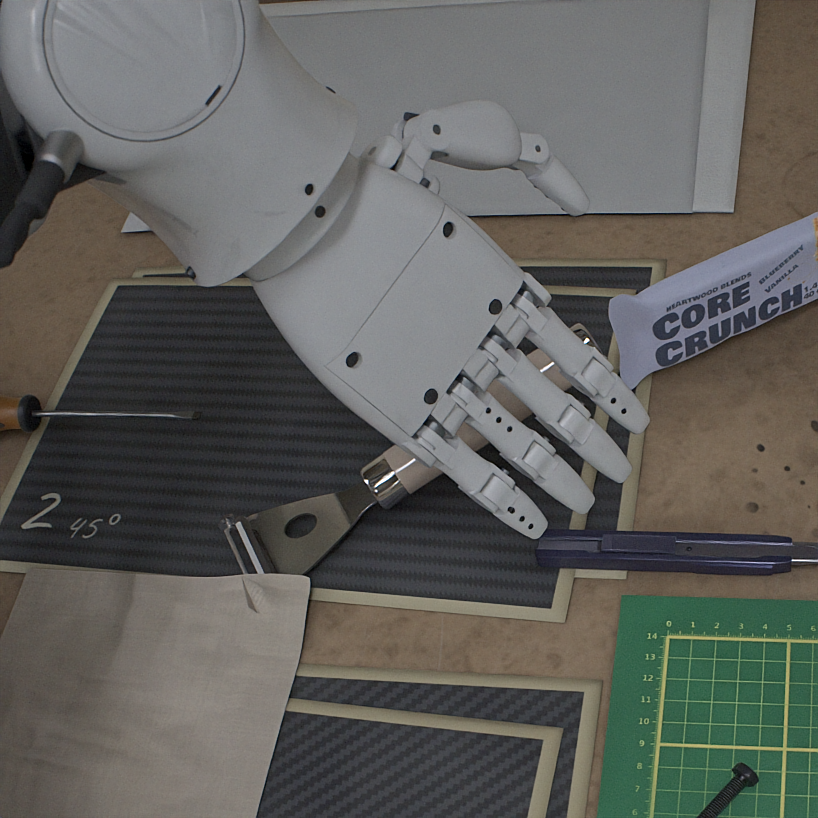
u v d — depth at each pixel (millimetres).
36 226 383
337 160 418
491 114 499
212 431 677
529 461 541
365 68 833
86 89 356
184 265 445
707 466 635
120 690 596
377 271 463
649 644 582
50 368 718
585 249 723
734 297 640
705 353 673
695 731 558
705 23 825
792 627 580
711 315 642
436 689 583
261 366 698
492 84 808
